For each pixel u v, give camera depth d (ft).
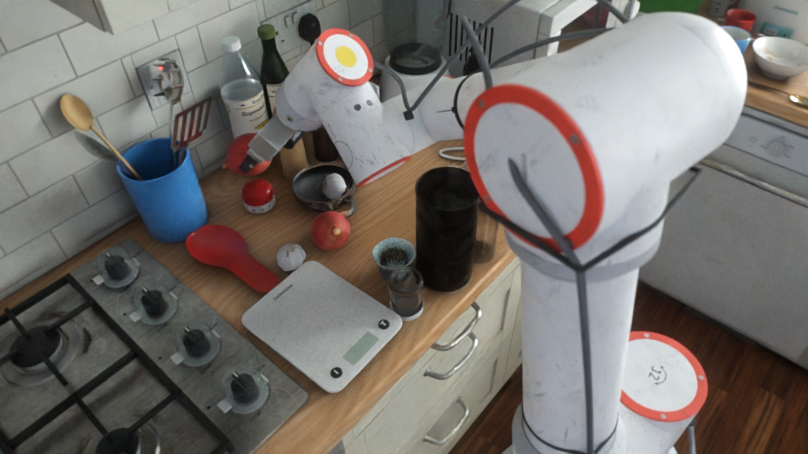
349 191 3.638
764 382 6.031
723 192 5.364
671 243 6.082
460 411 4.910
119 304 3.195
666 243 6.125
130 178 3.435
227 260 3.403
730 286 5.881
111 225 3.590
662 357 2.220
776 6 5.032
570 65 1.158
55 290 3.199
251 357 2.944
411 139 2.431
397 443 3.980
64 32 2.862
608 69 1.142
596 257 1.188
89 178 3.332
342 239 3.360
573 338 1.476
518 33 3.978
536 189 1.205
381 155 2.333
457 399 4.550
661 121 1.135
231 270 3.308
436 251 3.001
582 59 1.174
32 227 3.196
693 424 2.245
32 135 2.971
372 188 3.883
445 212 2.788
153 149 3.498
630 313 1.501
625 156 1.085
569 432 1.718
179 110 3.596
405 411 3.798
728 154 5.130
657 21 1.292
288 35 3.984
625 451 2.003
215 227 3.583
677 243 6.030
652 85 1.143
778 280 5.478
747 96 4.697
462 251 3.017
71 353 2.959
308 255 3.463
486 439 5.654
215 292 3.272
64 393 2.808
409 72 4.004
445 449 5.015
